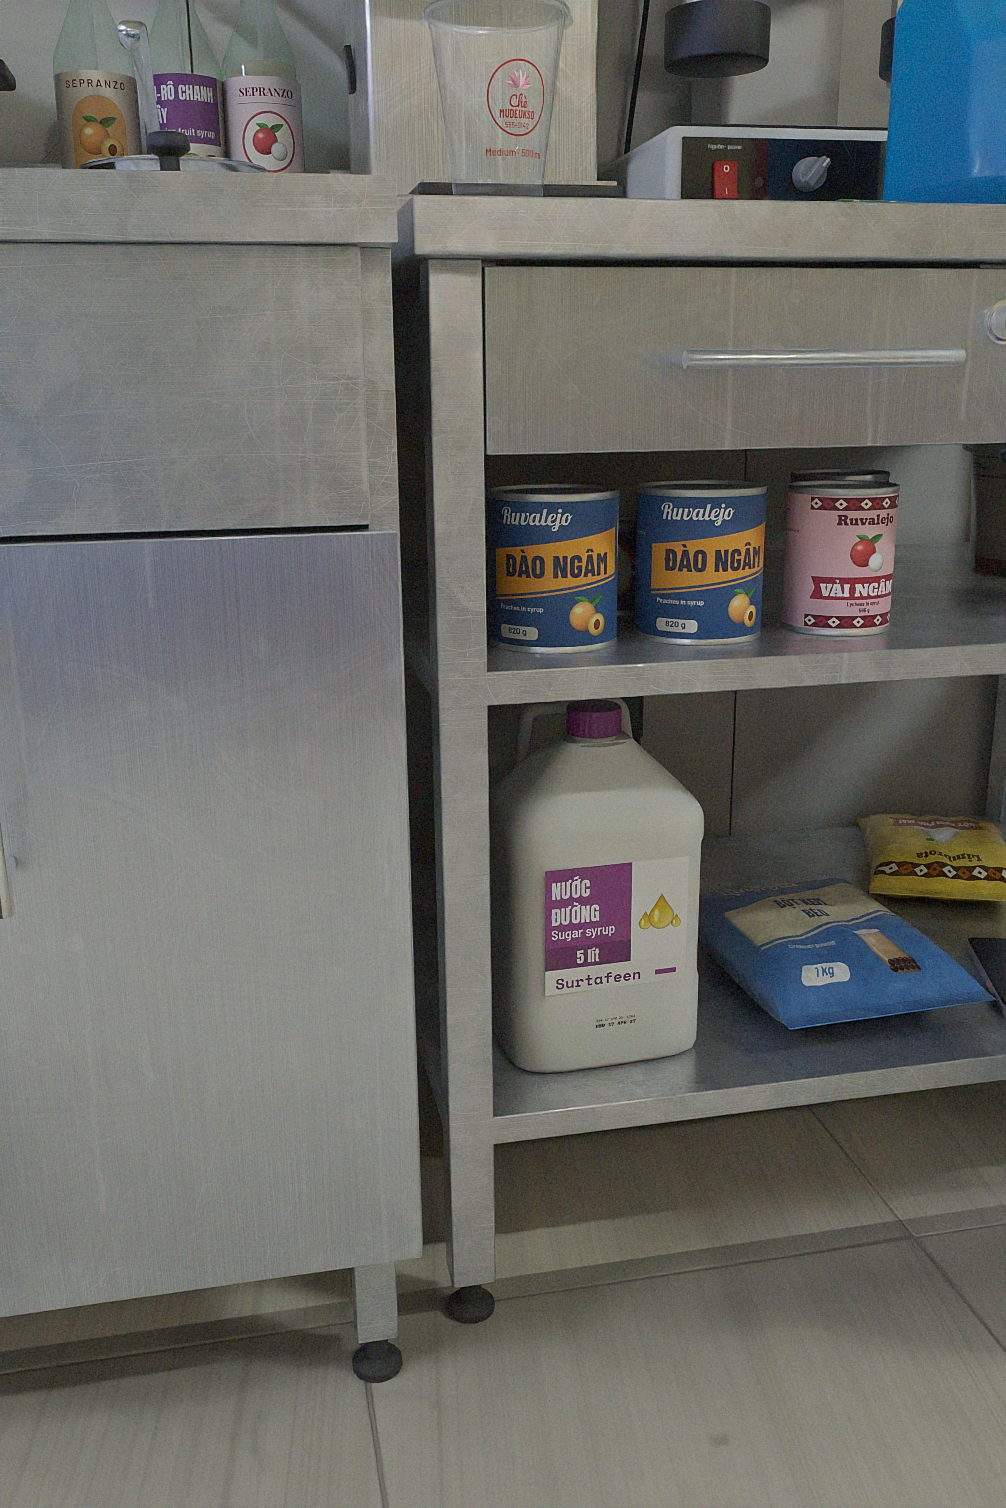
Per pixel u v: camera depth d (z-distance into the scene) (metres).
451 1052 1.002
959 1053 1.114
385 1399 0.997
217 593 0.785
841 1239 1.174
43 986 0.831
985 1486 0.912
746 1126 1.352
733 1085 1.068
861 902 1.270
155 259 0.728
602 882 1.046
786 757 1.657
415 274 0.969
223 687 0.801
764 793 1.665
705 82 1.317
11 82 1.134
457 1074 1.008
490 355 0.865
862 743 1.673
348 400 0.771
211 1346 1.051
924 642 1.006
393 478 0.806
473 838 0.956
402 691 0.825
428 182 1.029
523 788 1.061
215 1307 1.097
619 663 0.945
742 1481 0.919
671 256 0.848
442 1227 1.198
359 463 0.782
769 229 0.854
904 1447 0.946
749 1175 1.269
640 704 1.406
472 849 0.958
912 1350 1.040
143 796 0.810
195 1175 0.891
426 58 1.138
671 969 1.085
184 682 0.795
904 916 1.396
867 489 1.000
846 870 1.527
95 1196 0.880
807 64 1.276
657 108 1.407
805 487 1.018
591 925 1.055
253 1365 1.030
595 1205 1.226
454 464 0.877
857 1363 1.027
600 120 1.398
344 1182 0.916
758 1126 1.352
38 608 0.766
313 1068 0.886
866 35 1.429
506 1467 0.933
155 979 0.845
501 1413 0.982
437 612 0.903
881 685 1.656
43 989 0.832
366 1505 0.903
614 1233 1.186
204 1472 0.932
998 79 0.931
